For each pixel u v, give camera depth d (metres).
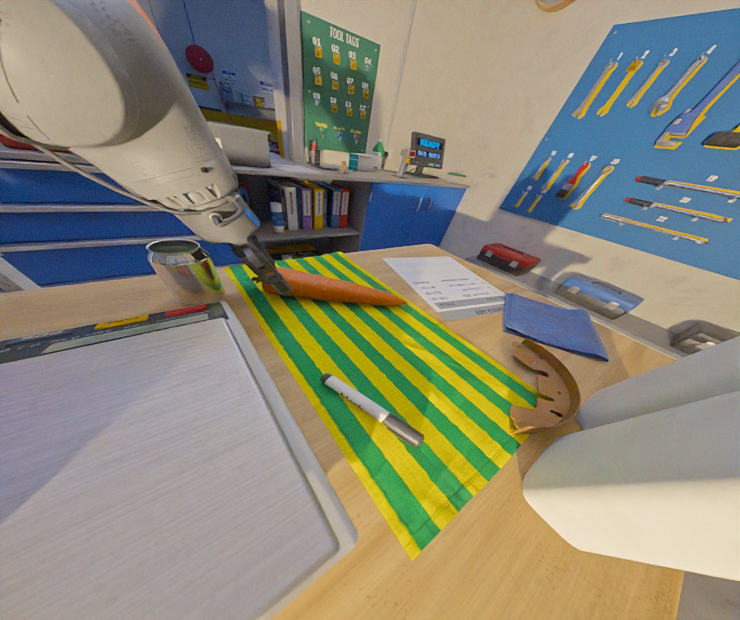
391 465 0.221
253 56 4.229
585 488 0.165
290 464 0.135
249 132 0.998
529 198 1.574
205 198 0.235
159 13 3.468
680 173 1.087
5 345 0.211
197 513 0.113
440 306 0.459
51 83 0.129
